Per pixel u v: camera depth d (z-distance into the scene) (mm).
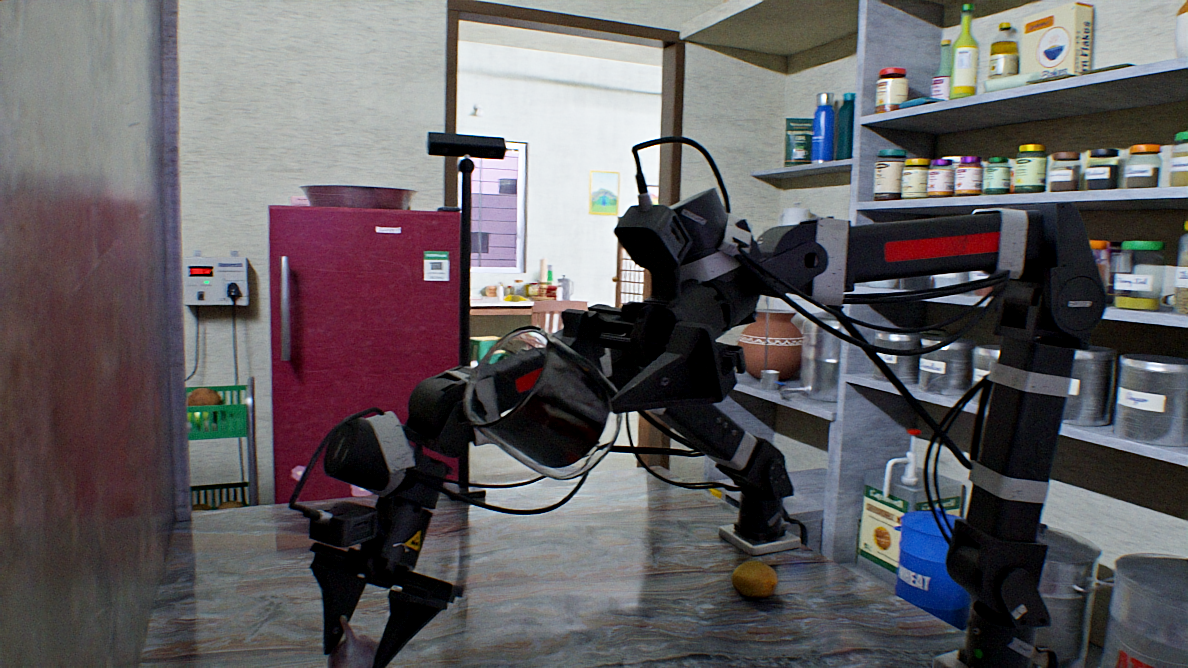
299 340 2101
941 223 646
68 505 475
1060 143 2209
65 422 476
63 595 452
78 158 524
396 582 714
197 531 1060
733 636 819
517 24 2968
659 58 6762
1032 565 688
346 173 2720
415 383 2243
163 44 1033
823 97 3016
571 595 908
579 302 5772
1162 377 1650
